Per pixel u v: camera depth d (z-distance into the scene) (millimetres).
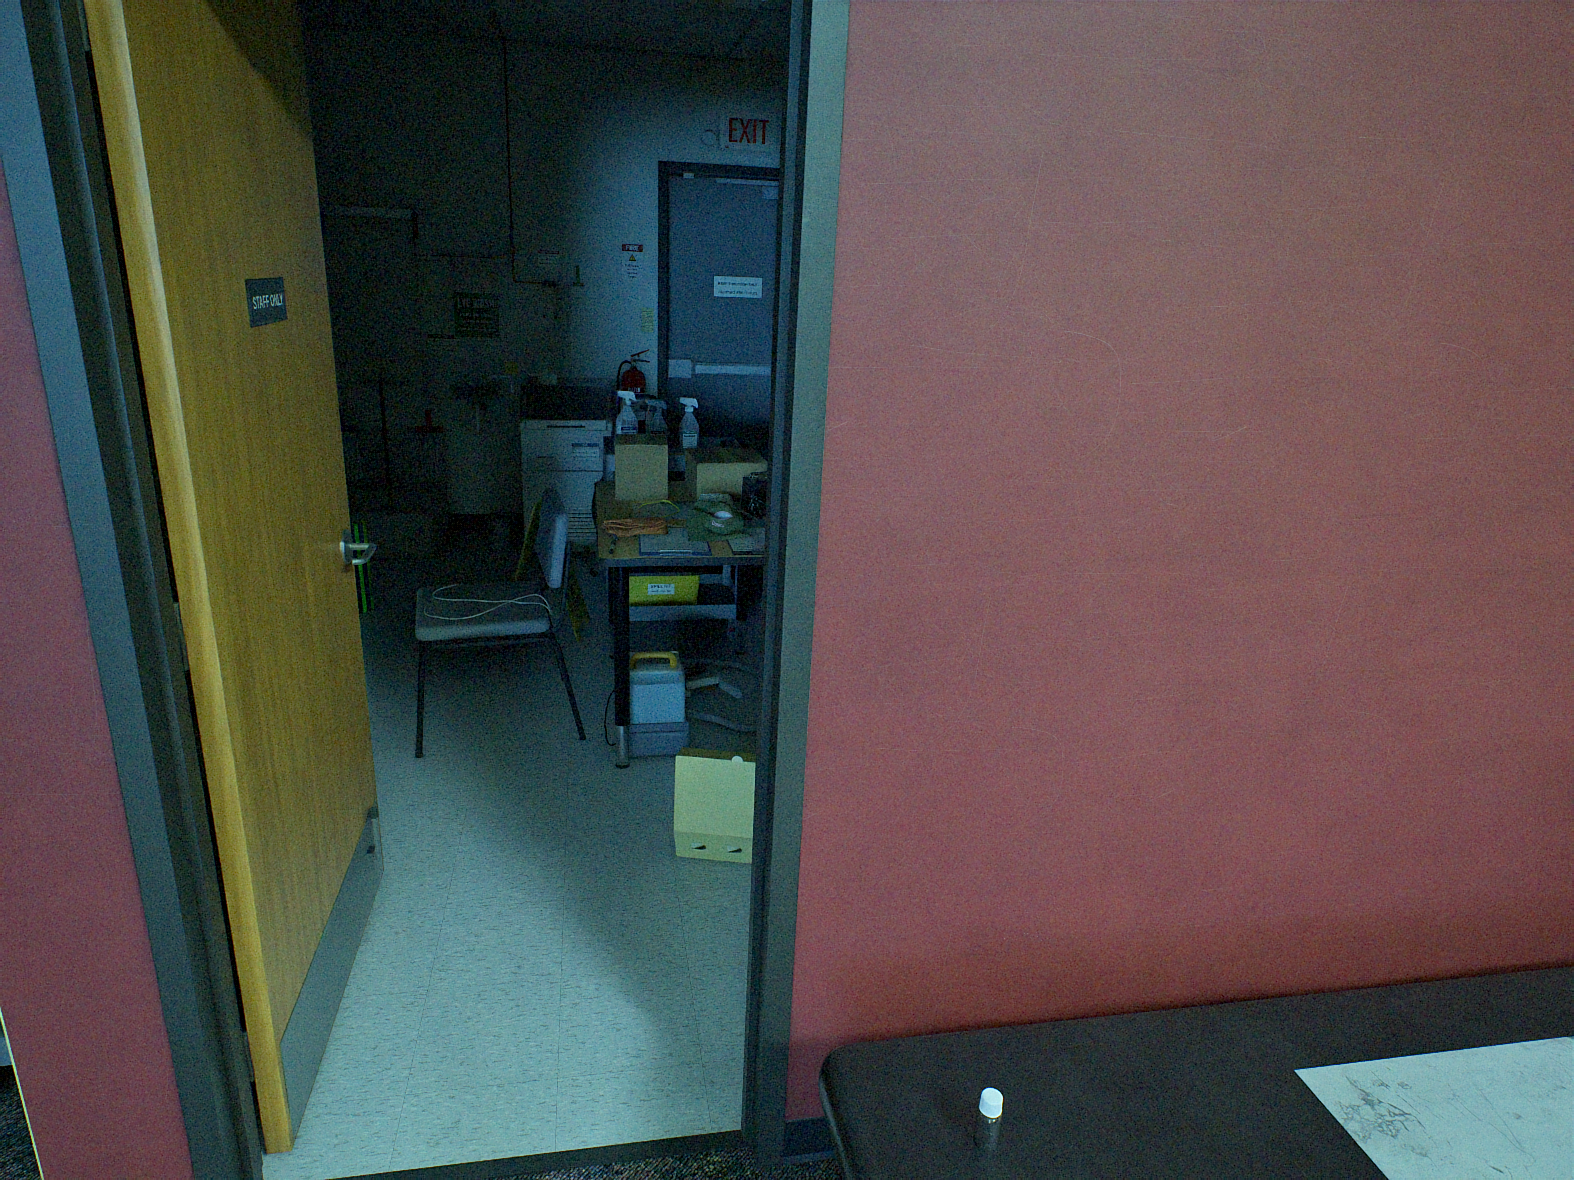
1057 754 1700
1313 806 1842
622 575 3087
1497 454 1667
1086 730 1695
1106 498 1560
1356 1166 1352
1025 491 1531
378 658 4106
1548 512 1724
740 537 3282
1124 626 1642
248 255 1697
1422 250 1522
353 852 2356
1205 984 1939
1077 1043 1547
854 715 1603
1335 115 1430
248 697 1658
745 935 2512
